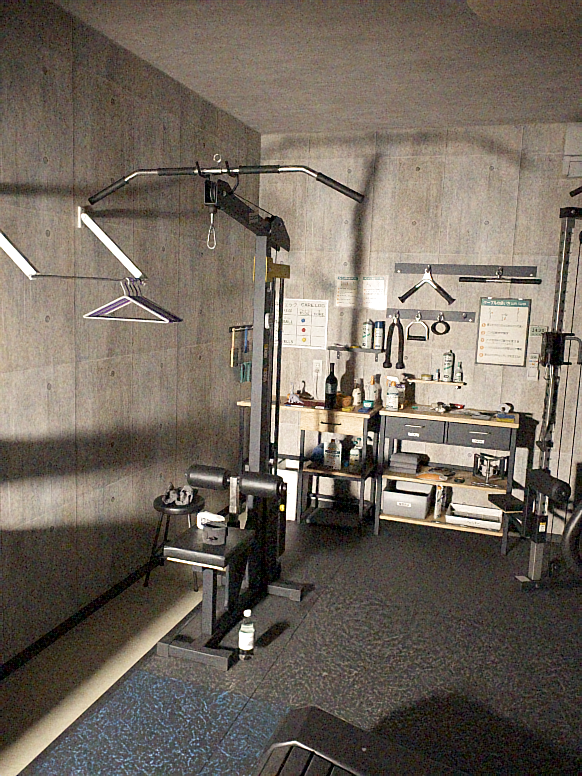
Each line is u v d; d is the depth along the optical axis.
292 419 4.977
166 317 2.710
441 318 4.527
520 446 4.465
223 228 4.323
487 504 4.584
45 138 2.685
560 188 4.193
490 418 4.211
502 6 2.291
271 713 2.554
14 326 2.608
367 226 4.618
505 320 4.385
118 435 3.364
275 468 3.701
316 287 4.791
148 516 3.716
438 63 3.178
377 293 4.651
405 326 4.617
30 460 2.760
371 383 4.583
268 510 3.524
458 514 4.497
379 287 4.641
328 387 4.461
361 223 4.629
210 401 4.354
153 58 3.263
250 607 3.394
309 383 4.898
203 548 2.830
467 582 3.789
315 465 4.603
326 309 4.773
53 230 2.776
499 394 4.468
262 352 3.296
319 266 4.764
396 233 4.559
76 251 2.930
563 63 3.114
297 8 2.618
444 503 4.579
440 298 4.517
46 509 2.882
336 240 4.701
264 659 2.923
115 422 3.329
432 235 4.483
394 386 4.457
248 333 4.870
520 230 4.300
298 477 4.649
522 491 4.497
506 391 4.451
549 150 4.187
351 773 1.794
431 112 4.038
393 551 4.202
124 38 3.011
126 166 3.236
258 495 3.096
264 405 3.374
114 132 3.121
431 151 4.419
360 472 4.516
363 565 3.969
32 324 2.704
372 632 3.191
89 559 3.215
